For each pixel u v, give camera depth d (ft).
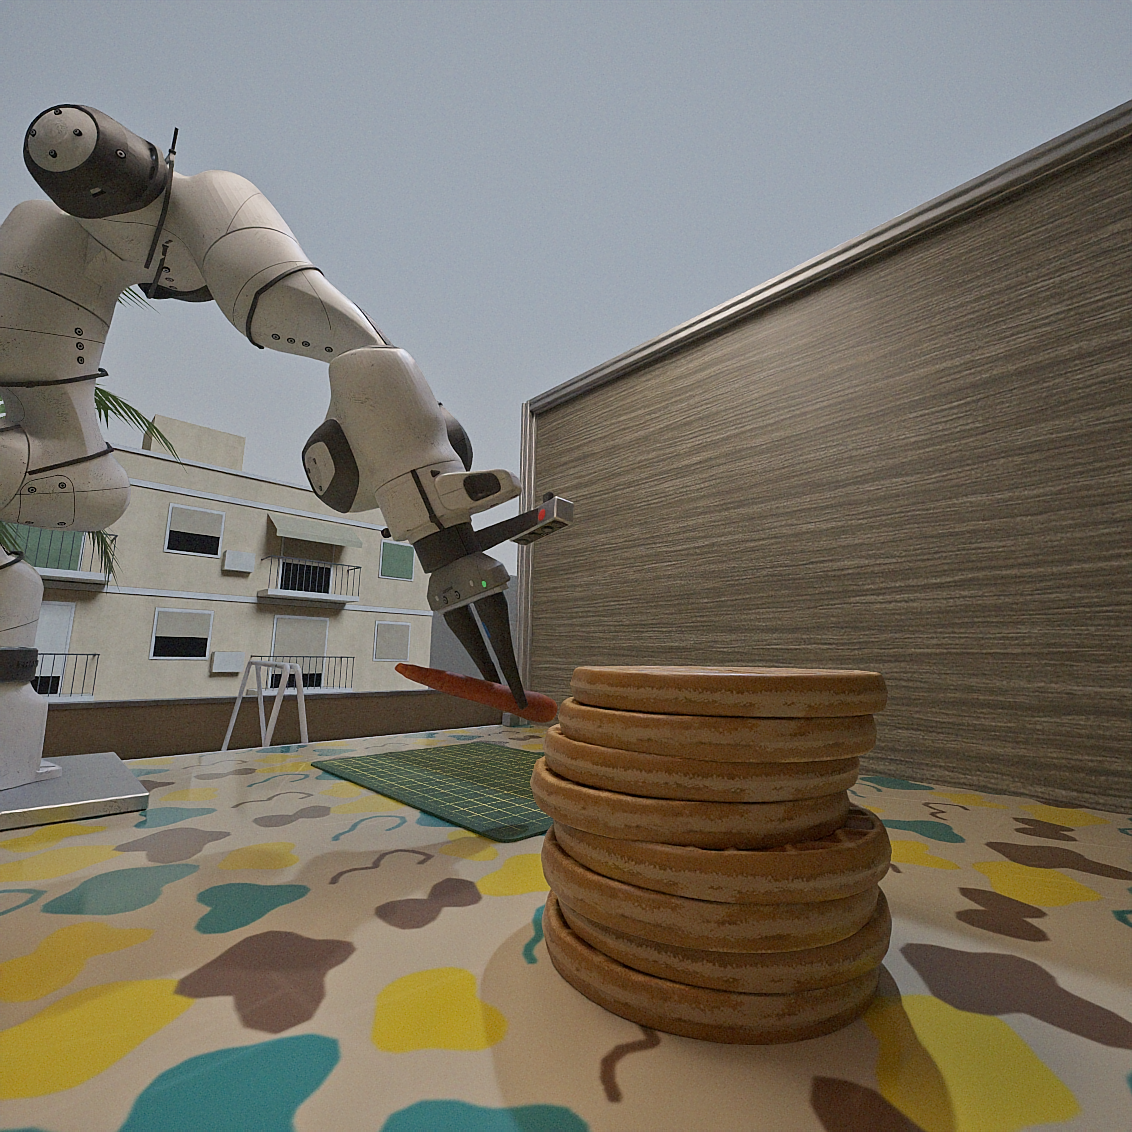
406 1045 0.713
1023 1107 0.627
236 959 0.908
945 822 1.743
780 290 2.963
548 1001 0.808
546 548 4.228
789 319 3.005
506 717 4.022
